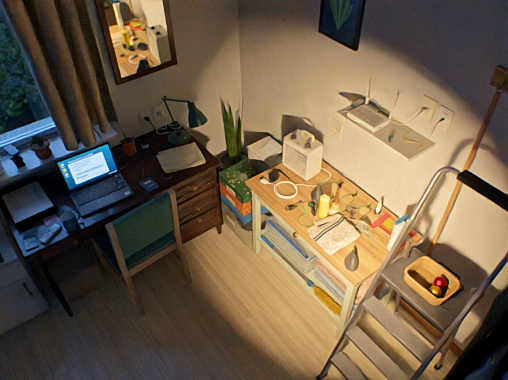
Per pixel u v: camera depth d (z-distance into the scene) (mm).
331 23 2427
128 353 2875
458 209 2311
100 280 3190
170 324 3012
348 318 2728
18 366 2826
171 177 2906
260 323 3007
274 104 3278
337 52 2517
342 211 2719
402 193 2597
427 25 1988
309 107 2953
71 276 2990
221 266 3334
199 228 3325
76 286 3076
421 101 2187
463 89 1984
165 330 2982
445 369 2773
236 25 3192
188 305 3110
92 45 2489
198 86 3303
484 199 2153
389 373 2314
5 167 2693
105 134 2902
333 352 2598
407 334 2223
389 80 2303
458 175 1856
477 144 1997
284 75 3020
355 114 2360
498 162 2004
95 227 2702
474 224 2270
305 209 2731
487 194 1781
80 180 2790
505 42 1747
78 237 2667
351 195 2812
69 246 2666
